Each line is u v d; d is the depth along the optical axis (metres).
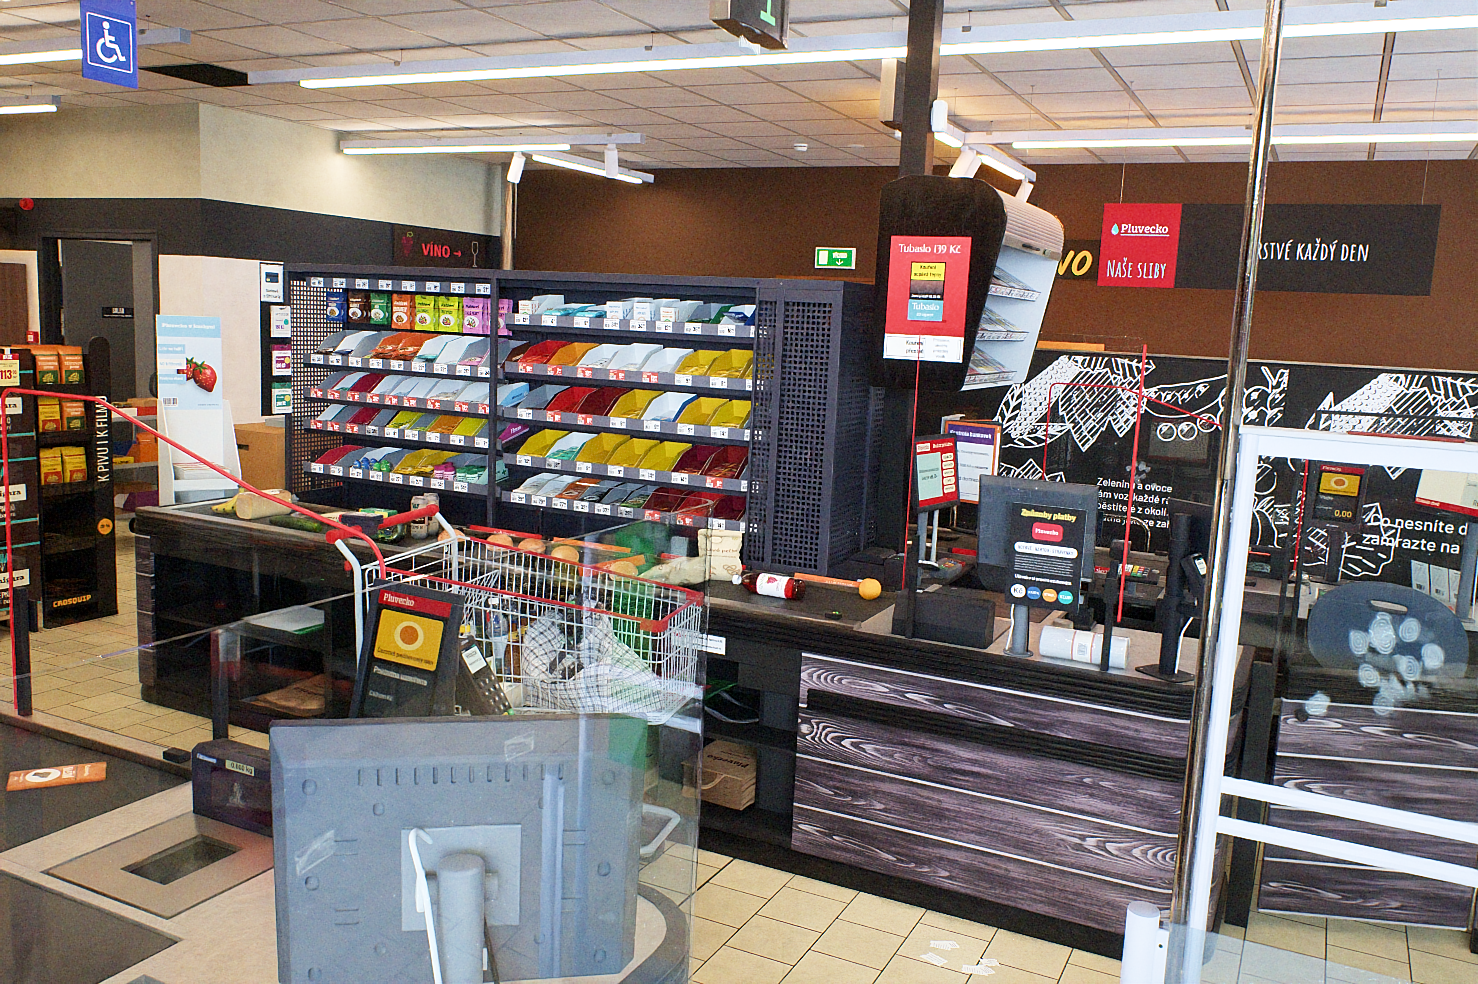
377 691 1.955
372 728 1.122
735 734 3.971
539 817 1.142
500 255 11.056
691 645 3.749
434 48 6.150
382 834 1.115
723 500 4.820
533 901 1.167
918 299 3.968
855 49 5.108
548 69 5.791
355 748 1.101
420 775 1.106
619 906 1.188
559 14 5.309
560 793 1.139
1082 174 9.222
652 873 3.828
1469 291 8.194
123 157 8.686
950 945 3.471
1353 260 5.783
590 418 4.862
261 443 7.436
